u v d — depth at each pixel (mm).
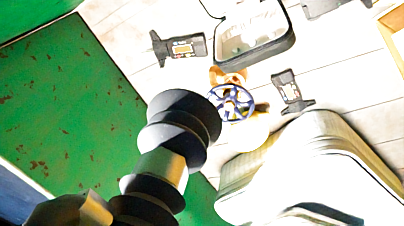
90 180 324
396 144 442
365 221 420
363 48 337
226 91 328
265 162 445
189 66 422
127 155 407
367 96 389
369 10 299
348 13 309
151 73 443
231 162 550
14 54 268
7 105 247
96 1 369
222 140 530
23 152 250
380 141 449
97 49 409
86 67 376
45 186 262
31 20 252
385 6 291
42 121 283
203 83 441
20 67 272
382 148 456
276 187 401
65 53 343
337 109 420
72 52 356
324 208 407
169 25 378
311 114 421
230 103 306
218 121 69
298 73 390
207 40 381
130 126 435
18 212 3575
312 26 334
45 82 300
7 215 3927
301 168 365
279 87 398
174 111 62
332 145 350
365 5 281
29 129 264
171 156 54
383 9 294
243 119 316
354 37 329
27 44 287
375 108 398
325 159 343
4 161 231
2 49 256
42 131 279
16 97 259
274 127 478
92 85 378
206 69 420
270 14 283
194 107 66
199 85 445
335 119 403
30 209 3255
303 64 378
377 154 474
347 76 374
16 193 2885
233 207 478
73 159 309
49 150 281
